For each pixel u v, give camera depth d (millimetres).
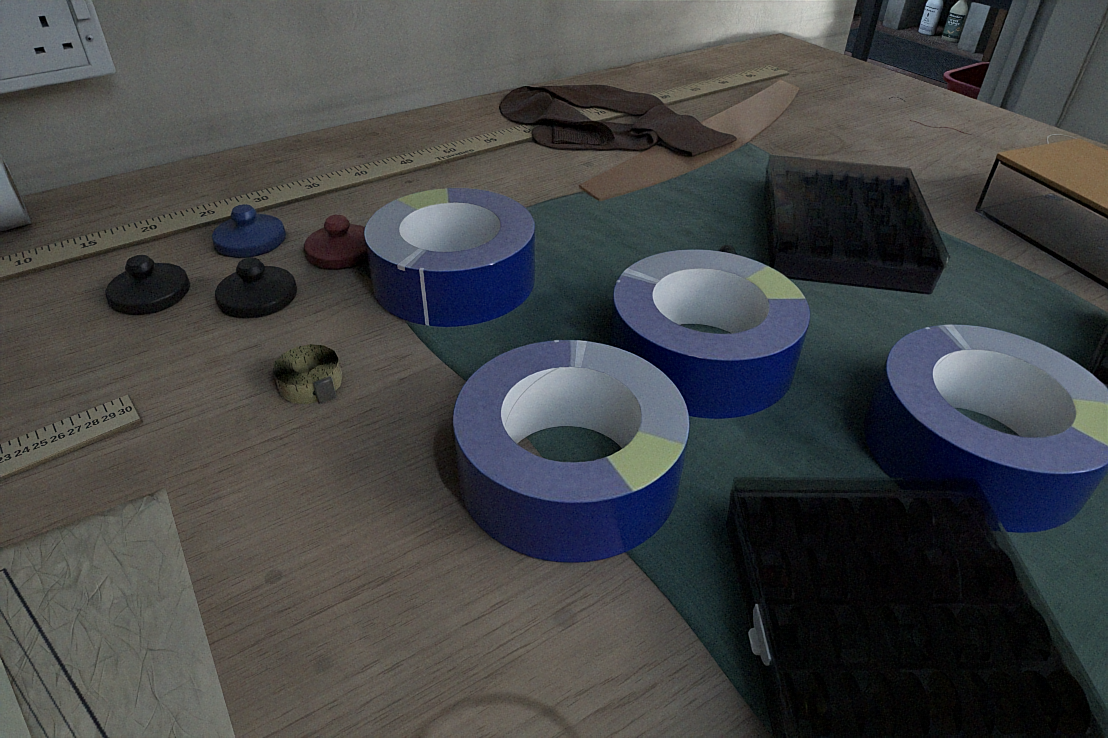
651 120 831
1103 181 616
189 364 512
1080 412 410
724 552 395
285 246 635
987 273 613
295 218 673
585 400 452
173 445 452
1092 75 1730
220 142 803
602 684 338
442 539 400
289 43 787
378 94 872
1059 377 434
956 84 2588
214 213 672
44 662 342
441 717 326
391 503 419
